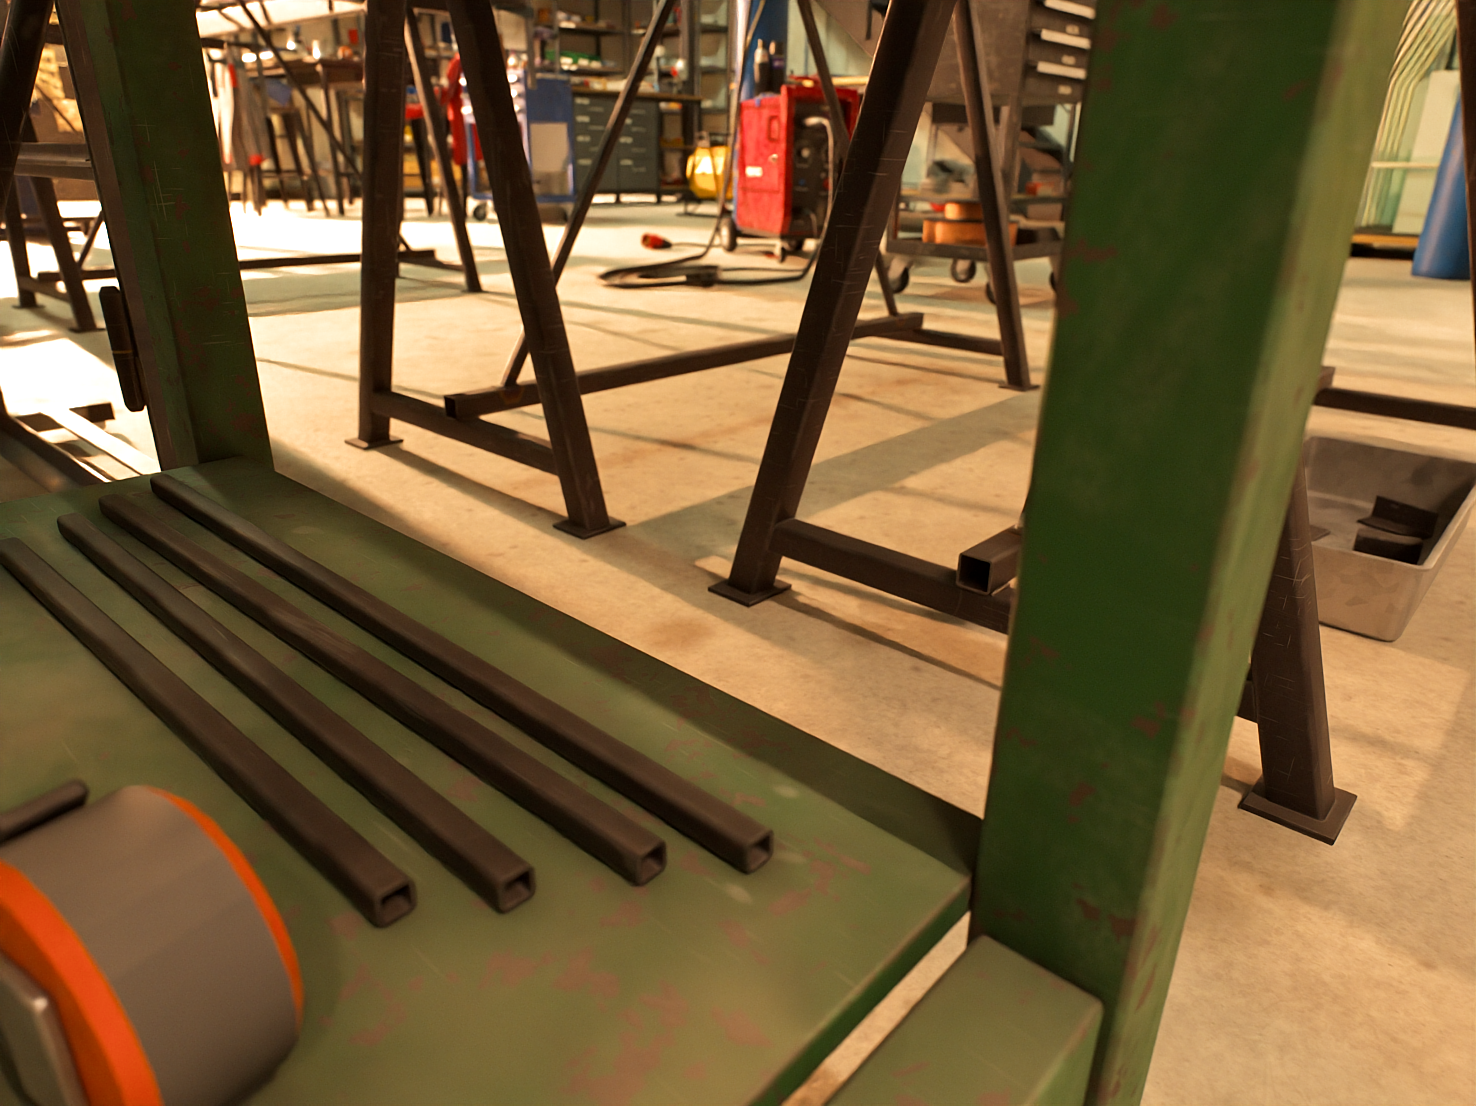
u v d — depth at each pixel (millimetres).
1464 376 2017
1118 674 239
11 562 475
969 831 311
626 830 290
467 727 341
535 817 314
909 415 1631
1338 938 539
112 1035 174
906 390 1809
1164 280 207
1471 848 612
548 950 262
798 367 821
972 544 1085
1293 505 589
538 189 6347
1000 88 2654
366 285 1283
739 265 3868
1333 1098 446
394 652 416
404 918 272
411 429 1497
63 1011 181
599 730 341
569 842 303
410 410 1298
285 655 412
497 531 1099
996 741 270
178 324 630
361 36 8119
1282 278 193
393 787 308
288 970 199
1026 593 251
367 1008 243
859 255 758
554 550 1049
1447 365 2128
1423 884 581
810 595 951
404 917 272
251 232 5012
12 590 468
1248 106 188
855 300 789
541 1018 241
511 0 3048
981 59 1727
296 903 276
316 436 1452
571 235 1280
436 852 293
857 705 761
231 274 646
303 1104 218
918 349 2205
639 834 289
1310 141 183
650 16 10378
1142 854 248
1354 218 217
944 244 2894
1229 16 186
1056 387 230
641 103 8334
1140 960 261
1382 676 818
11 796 320
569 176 5865
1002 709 266
